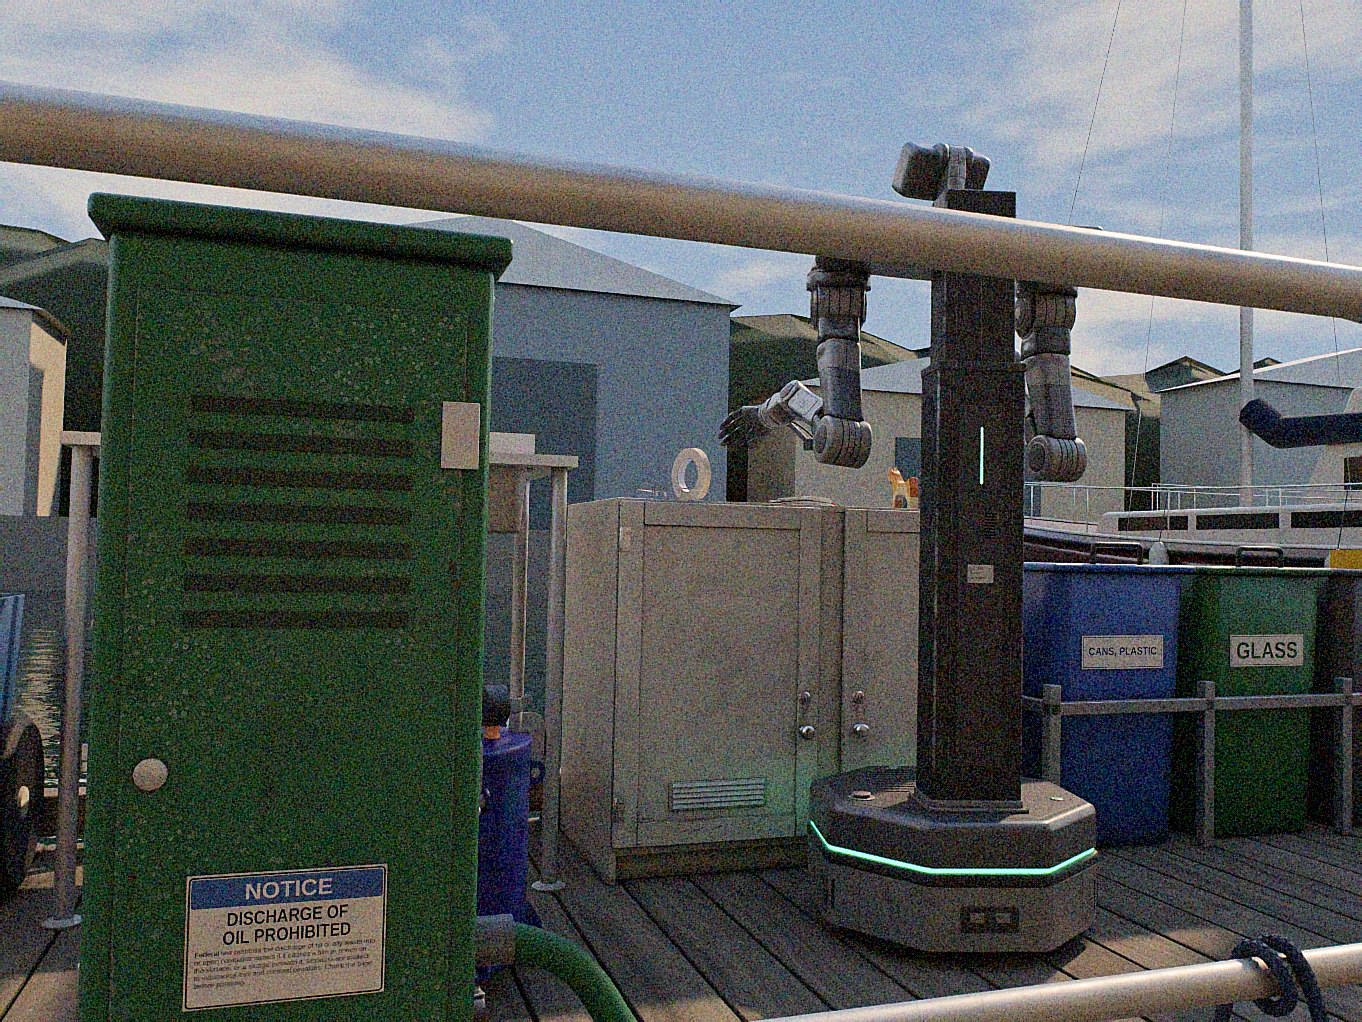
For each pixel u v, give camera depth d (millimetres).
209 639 906
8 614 2170
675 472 2564
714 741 2309
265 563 922
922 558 1995
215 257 920
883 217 552
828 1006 1682
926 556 1969
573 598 2631
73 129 436
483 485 988
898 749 2448
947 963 1853
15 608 2218
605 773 2290
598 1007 1089
